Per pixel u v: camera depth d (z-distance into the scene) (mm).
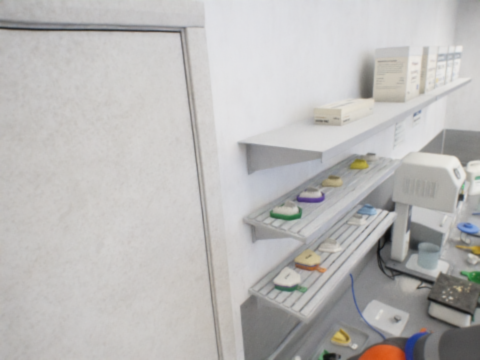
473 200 2451
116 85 585
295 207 887
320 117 971
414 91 1363
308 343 1322
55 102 514
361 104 1003
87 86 547
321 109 961
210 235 821
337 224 1334
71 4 492
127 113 610
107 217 613
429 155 1606
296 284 965
